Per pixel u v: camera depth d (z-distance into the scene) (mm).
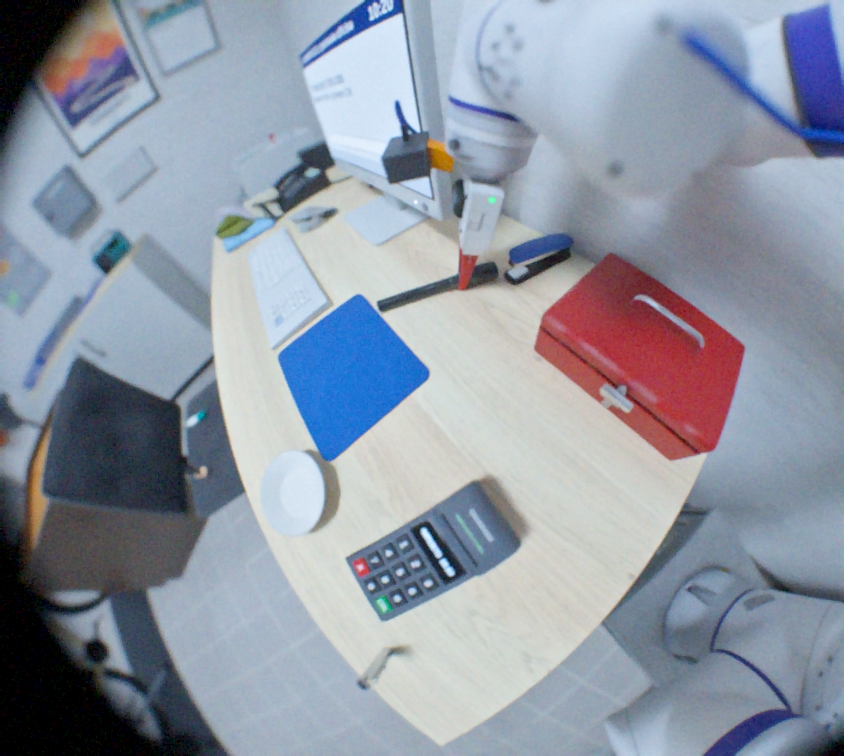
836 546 223
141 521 347
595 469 270
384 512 246
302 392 320
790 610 98
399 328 383
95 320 414
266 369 343
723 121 65
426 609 188
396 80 223
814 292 189
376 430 298
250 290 451
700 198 256
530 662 152
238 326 395
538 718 354
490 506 216
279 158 772
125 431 283
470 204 244
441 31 298
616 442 286
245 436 281
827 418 223
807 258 180
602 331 273
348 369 341
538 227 520
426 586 179
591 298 299
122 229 520
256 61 609
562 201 432
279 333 368
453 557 195
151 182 558
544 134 106
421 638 167
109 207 403
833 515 232
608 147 75
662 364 249
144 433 344
